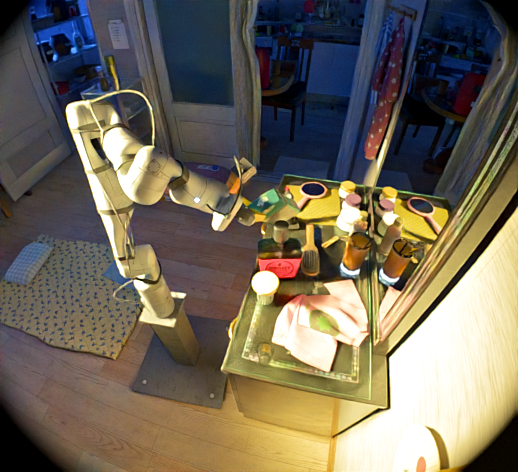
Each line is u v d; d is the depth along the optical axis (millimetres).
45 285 1662
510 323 316
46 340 1392
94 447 1063
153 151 466
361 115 1905
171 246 1932
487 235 406
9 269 1661
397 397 614
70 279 1701
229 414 1200
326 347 738
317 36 3580
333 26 3485
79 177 2551
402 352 651
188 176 517
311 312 787
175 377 1302
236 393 898
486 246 404
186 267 1802
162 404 1222
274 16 3652
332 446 1092
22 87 2132
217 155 2499
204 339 1446
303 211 1138
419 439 422
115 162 507
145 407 1208
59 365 1322
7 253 1860
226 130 2298
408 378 583
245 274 1763
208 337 1454
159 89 2213
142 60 1989
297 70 2993
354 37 3471
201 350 1403
